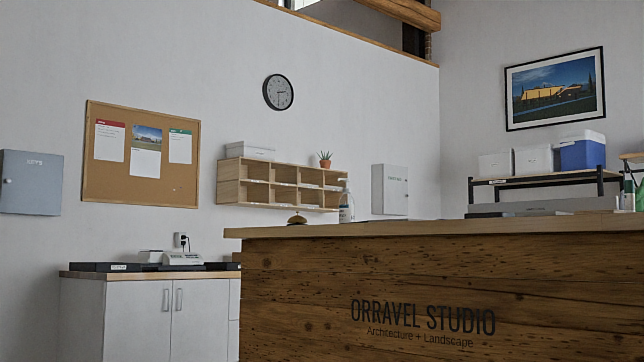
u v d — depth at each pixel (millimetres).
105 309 3313
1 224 3547
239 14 4875
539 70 5891
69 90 3883
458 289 1853
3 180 3500
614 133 5360
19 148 3648
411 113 6331
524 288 1706
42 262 3688
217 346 3782
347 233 2093
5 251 3551
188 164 4429
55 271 3736
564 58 5727
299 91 5261
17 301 3574
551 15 5869
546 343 1646
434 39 6812
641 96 5231
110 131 4037
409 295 1977
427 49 6800
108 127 4030
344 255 2190
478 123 6323
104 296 3334
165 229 4274
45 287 3689
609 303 1544
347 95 5677
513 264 1734
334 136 5515
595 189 5431
